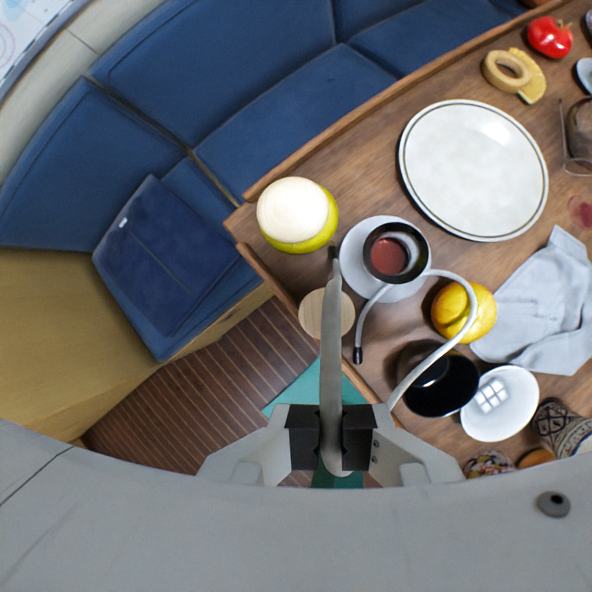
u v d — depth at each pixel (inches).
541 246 11.76
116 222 26.25
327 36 22.06
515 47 10.72
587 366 11.37
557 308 11.52
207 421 48.46
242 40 17.86
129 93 16.67
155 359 29.77
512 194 11.74
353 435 2.88
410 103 12.57
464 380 11.20
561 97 10.51
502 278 12.33
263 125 24.88
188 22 13.73
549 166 11.27
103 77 14.04
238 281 26.19
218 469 2.18
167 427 50.41
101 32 12.31
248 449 2.51
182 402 49.20
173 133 23.97
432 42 20.83
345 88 23.15
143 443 52.14
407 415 13.62
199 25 14.45
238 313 35.05
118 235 25.86
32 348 17.46
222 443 48.24
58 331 20.84
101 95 15.56
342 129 12.76
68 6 8.84
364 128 13.16
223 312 28.63
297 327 44.25
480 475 11.35
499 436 11.12
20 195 16.70
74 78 14.22
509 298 12.26
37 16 8.10
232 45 17.87
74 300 24.82
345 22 21.20
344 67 23.01
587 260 11.03
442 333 11.57
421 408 11.14
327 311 3.77
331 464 3.31
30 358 16.78
